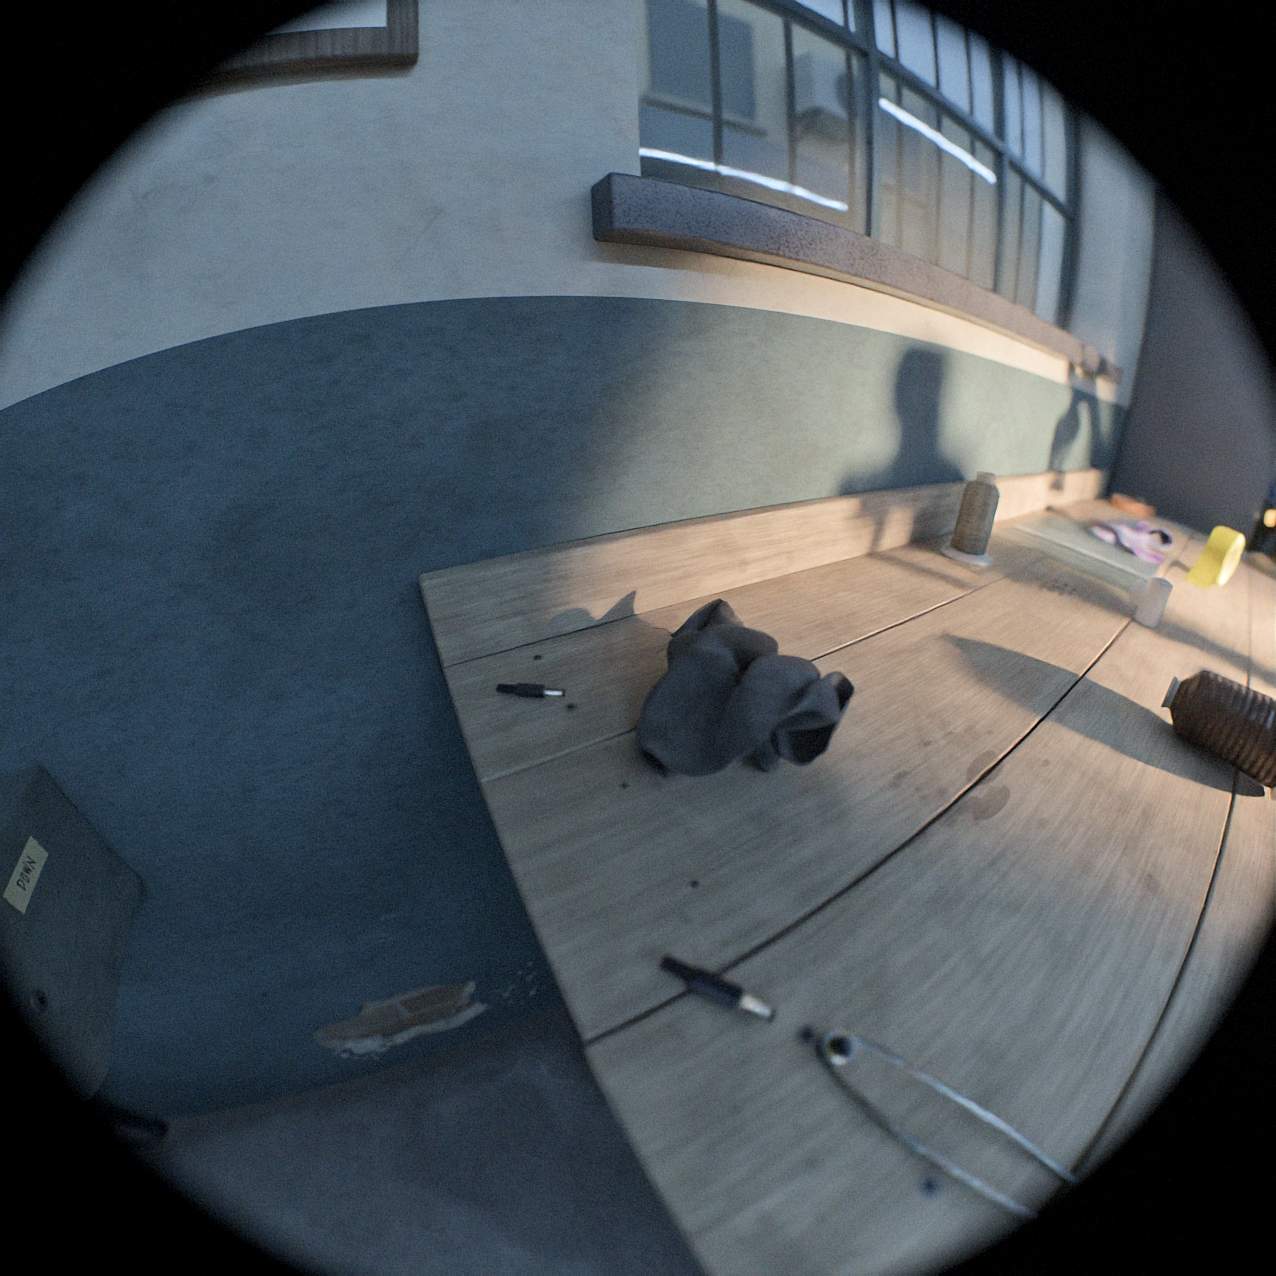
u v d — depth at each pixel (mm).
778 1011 150
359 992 538
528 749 282
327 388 252
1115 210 563
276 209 185
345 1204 464
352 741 373
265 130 155
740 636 287
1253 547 1117
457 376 285
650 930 184
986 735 268
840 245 323
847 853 209
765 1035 143
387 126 185
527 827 232
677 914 189
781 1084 127
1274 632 350
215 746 314
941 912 175
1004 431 621
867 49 336
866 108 392
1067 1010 124
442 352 274
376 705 369
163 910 344
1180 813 187
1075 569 509
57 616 215
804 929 179
